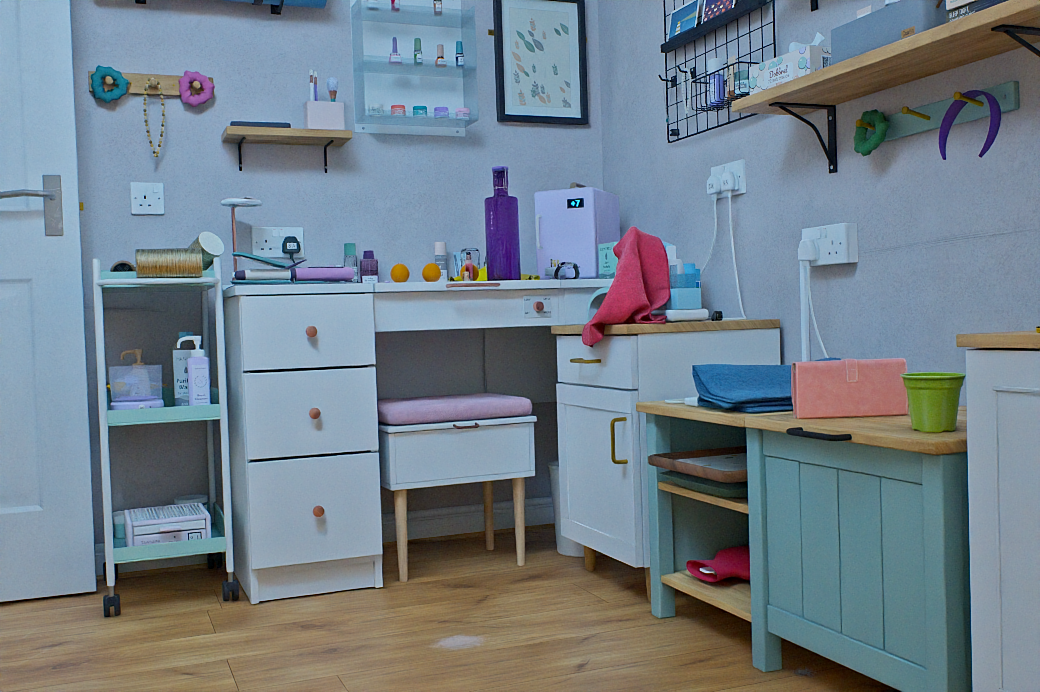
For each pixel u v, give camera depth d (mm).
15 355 2535
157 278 2372
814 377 1791
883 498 1592
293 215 2952
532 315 2709
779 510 1841
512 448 2720
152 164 2808
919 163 2044
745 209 2599
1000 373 1360
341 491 2509
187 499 2712
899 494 1560
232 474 2710
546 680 1883
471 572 2706
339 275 2570
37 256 2548
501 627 2215
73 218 2575
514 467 2723
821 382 1792
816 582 1752
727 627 2163
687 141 2839
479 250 3165
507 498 3212
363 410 2527
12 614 2447
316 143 2937
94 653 2129
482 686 1863
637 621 2226
